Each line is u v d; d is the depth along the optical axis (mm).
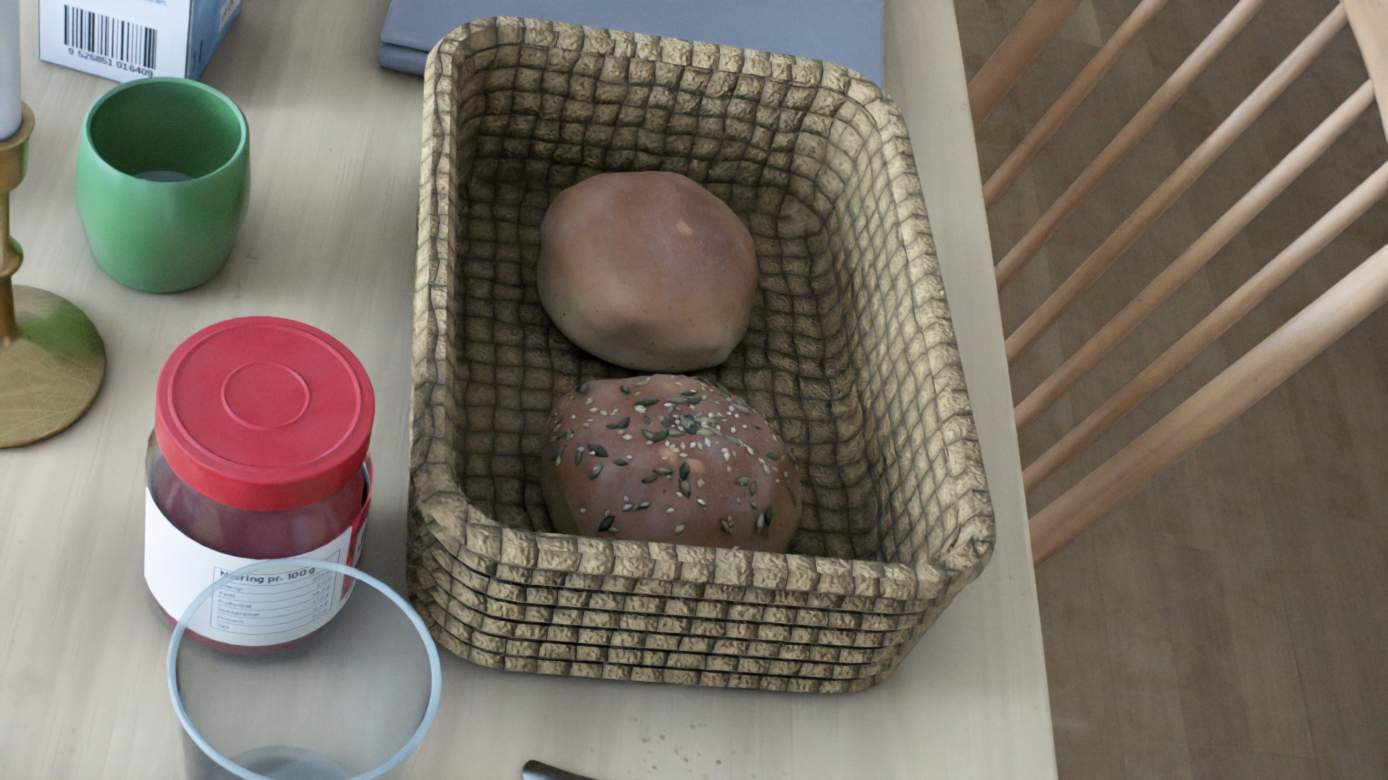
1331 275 2075
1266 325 1992
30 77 765
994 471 733
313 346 573
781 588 580
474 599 591
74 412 653
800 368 737
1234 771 1598
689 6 847
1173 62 2280
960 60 906
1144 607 1697
